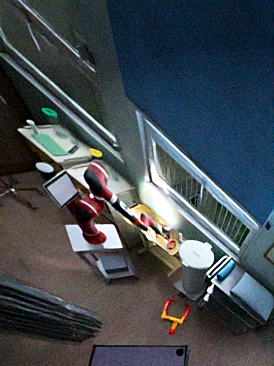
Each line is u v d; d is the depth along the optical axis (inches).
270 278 66.00
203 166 43.57
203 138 38.30
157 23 28.26
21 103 64.91
